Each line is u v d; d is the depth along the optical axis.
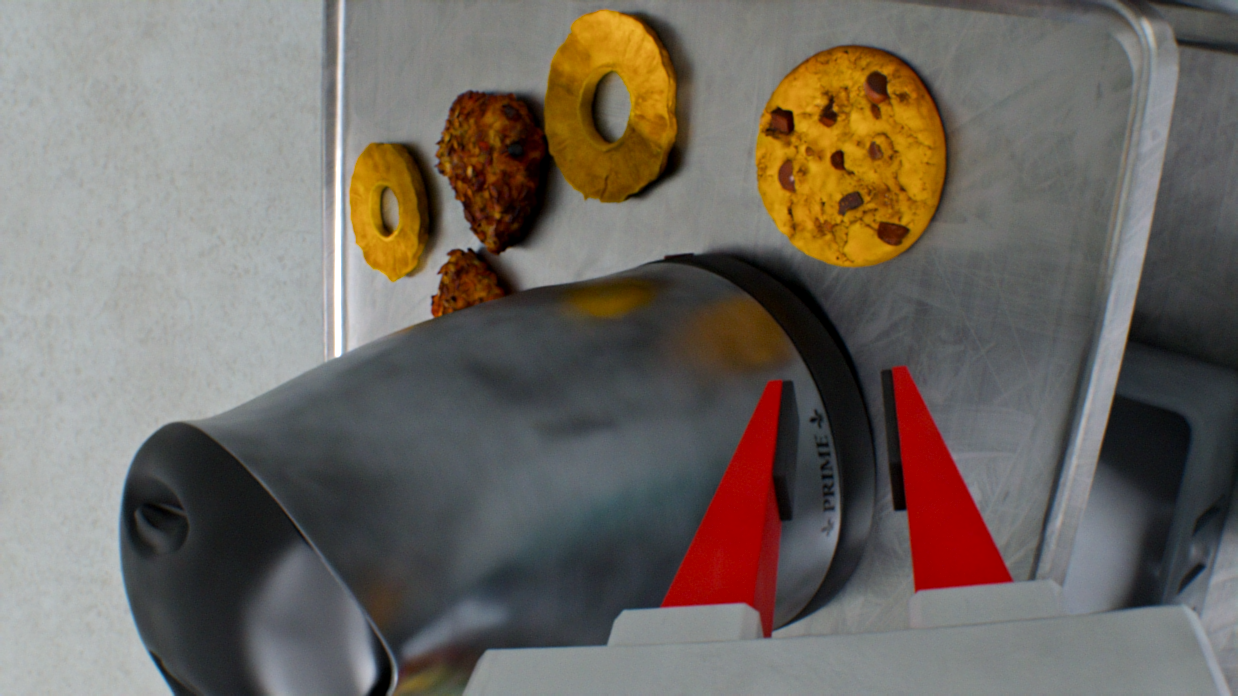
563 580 0.285
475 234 0.493
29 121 0.570
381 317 0.613
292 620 0.247
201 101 0.637
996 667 0.089
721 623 0.118
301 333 0.732
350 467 0.270
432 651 0.253
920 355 0.337
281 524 0.246
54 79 0.573
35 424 0.621
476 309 0.340
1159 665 0.084
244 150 0.665
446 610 0.258
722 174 0.391
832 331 0.363
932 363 0.334
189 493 0.259
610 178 0.430
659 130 0.403
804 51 0.353
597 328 0.325
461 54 0.509
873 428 0.356
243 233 0.681
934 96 0.318
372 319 0.623
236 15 0.635
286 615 0.247
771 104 0.355
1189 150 0.832
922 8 0.315
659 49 0.398
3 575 0.631
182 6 0.611
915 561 0.124
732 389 0.323
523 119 0.466
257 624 0.246
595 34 0.423
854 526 0.348
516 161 0.465
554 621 0.288
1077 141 0.284
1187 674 0.082
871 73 0.322
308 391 0.299
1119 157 0.276
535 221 0.484
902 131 0.317
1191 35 0.823
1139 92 0.258
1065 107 0.285
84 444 0.647
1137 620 0.090
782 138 0.353
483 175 0.477
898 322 0.342
